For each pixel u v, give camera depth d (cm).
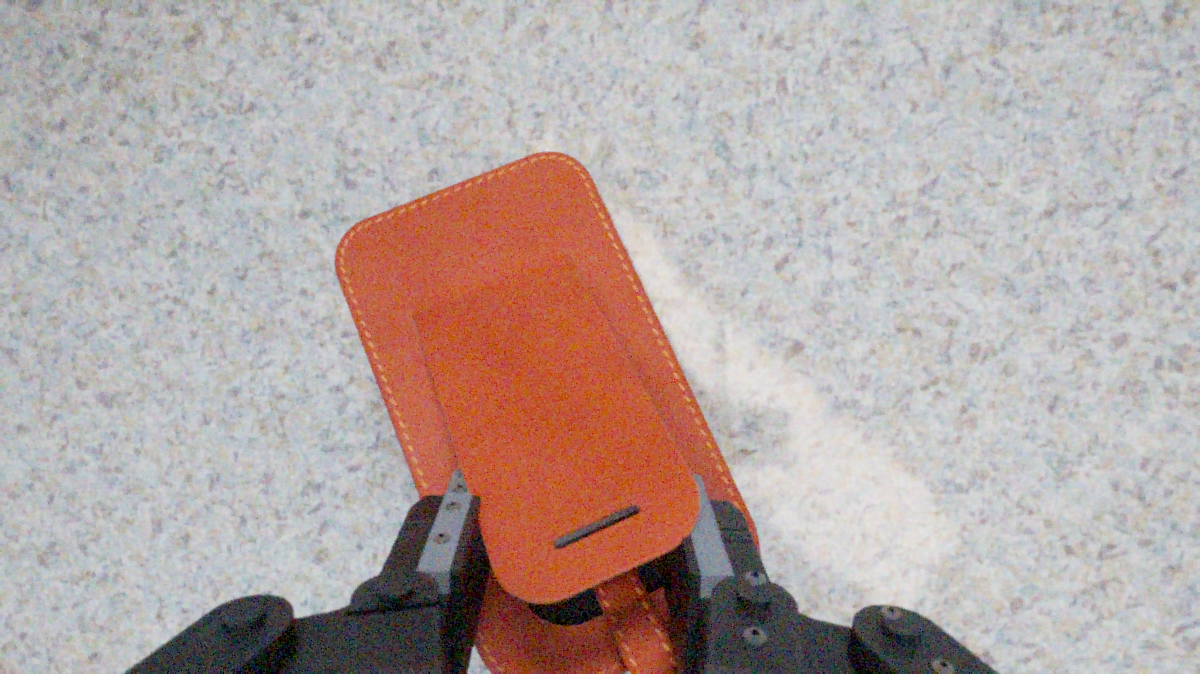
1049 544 19.1
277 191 20.1
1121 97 18.0
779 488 19.5
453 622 11.4
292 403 20.6
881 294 18.9
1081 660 19.2
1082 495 18.9
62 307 20.9
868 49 18.4
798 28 18.5
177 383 20.8
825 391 19.2
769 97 18.7
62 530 21.5
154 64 20.0
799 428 19.4
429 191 19.7
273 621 9.8
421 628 9.7
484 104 19.3
